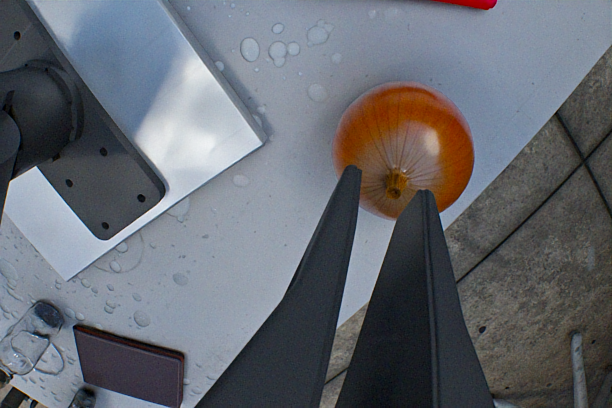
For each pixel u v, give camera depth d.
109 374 0.352
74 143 0.228
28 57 0.204
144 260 0.298
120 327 0.334
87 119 0.221
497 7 0.206
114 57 0.214
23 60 0.205
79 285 0.315
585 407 1.149
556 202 1.047
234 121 0.229
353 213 0.065
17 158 0.168
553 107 0.230
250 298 0.309
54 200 0.259
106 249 0.274
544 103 0.229
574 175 1.006
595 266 1.142
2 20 0.193
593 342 1.306
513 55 0.218
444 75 0.227
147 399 0.366
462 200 0.263
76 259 0.281
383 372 0.065
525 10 0.205
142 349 0.331
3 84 0.146
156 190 0.240
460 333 0.054
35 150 0.183
